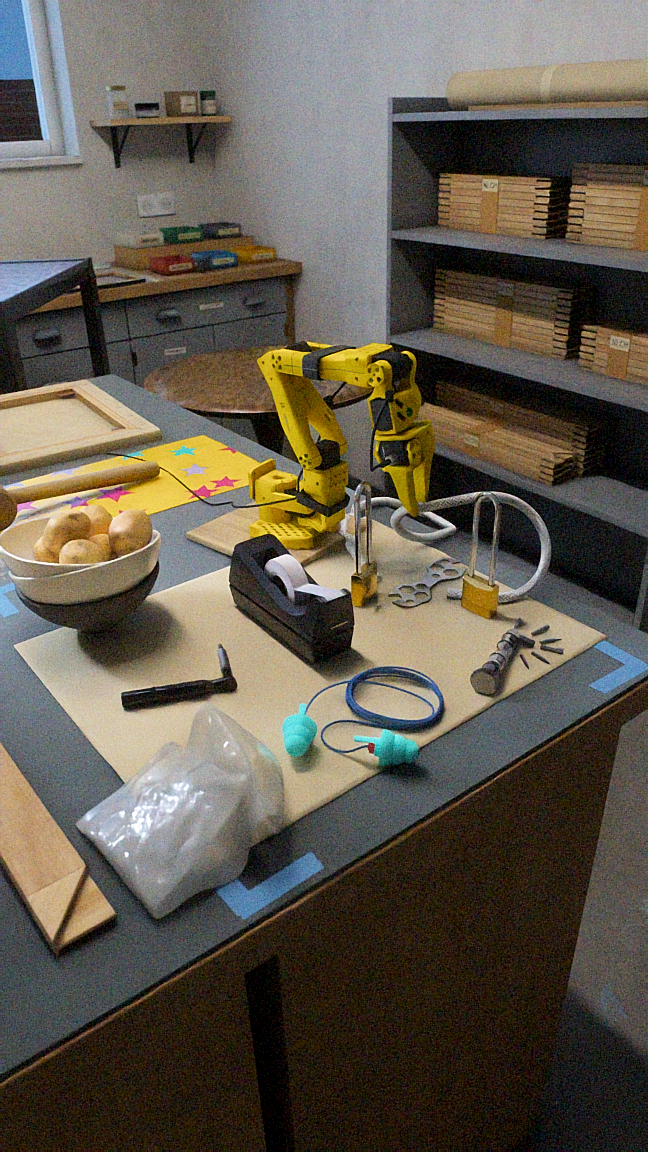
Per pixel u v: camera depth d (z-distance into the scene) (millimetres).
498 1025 982
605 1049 1361
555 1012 1092
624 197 1892
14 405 1599
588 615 887
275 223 3237
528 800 794
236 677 802
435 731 725
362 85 2622
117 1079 575
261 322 3209
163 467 1294
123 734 730
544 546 918
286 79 2909
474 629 866
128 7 3003
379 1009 776
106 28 2987
